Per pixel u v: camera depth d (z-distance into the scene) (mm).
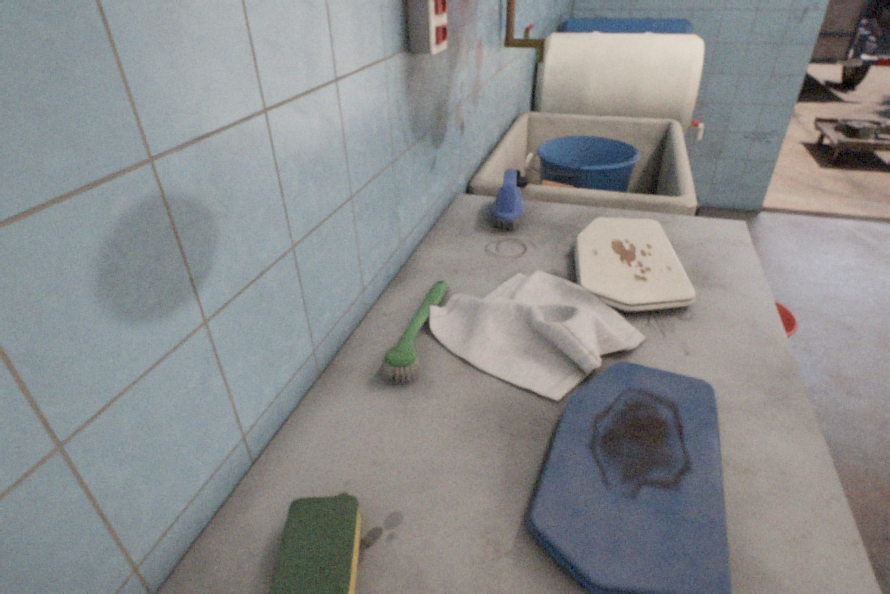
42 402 343
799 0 2557
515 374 684
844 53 4971
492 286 876
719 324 773
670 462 532
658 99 1889
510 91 1633
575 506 493
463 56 1113
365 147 735
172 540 478
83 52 335
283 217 571
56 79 322
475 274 910
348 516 487
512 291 841
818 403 1812
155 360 429
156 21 383
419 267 934
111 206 370
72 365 359
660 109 1908
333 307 713
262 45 498
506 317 753
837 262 2605
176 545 484
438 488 548
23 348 326
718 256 942
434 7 797
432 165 1023
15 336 321
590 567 444
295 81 556
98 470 392
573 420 582
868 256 2647
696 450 544
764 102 2822
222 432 525
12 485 332
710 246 974
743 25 2674
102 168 359
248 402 559
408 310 823
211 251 472
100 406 385
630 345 726
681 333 757
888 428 1712
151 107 390
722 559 447
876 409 1783
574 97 1970
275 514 527
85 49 336
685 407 595
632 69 1887
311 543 466
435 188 1061
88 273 361
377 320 802
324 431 617
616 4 2789
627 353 723
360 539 502
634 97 1909
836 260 2622
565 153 1618
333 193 668
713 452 541
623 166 1385
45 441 349
